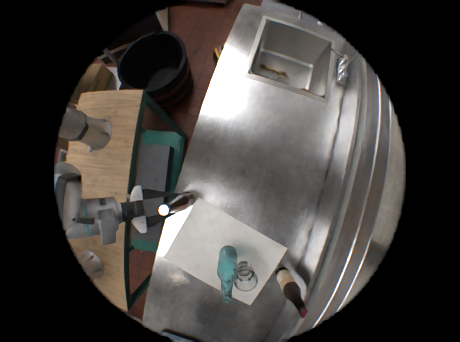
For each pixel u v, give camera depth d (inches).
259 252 23.67
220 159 24.43
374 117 4.73
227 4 63.84
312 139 24.52
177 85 47.41
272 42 31.07
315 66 32.50
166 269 23.63
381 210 3.76
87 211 12.71
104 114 26.93
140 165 50.16
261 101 24.85
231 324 23.08
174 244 23.79
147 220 17.65
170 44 48.82
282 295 23.31
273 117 24.71
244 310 23.22
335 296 4.06
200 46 62.49
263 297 23.32
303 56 31.97
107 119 26.88
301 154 24.41
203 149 24.52
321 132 24.57
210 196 24.16
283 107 24.79
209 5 63.87
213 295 23.39
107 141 26.41
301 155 24.40
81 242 25.76
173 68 59.89
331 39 25.50
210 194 24.18
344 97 24.37
